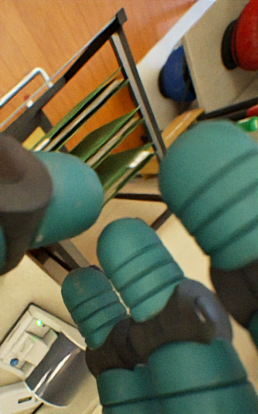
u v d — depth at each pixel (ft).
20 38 2.849
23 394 1.603
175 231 2.241
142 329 0.269
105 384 0.316
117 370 0.313
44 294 1.495
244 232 0.172
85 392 1.669
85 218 0.267
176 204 0.209
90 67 3.297
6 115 3.039
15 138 2.902
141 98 1.671
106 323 0.340
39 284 1.454
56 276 3.146
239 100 2.903
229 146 0.176
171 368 0.226
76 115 1.578
